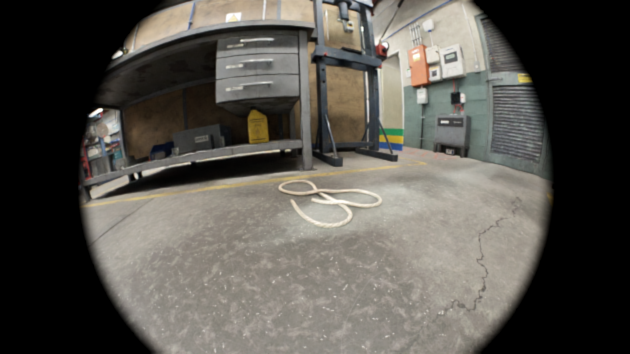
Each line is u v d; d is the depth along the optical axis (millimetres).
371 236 288
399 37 1848
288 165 1037
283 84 673
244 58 568
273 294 170
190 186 660
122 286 94
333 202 425
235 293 164
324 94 988
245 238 292
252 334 111
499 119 870
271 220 365
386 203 425
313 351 97
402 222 322
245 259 233
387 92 2987
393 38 1983
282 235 306
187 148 830
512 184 447
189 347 71
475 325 70
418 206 387
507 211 255
